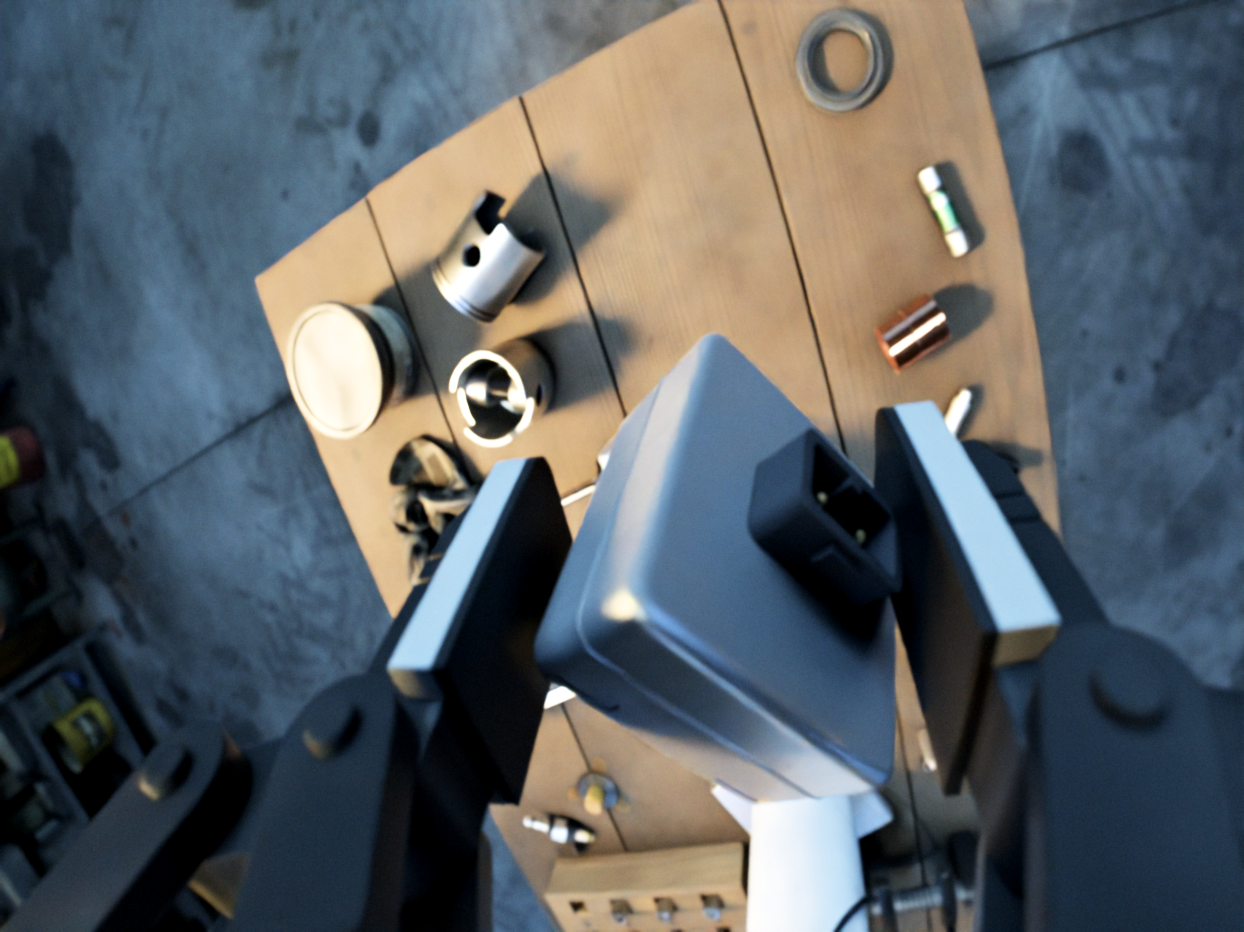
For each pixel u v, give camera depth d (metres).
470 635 0.056
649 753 0.512
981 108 0.308
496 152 0.383
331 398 0.404
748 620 0.056
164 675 2.059
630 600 0.050
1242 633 1.065
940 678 0.051
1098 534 1.096
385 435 0.474
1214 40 0.766
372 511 0.502
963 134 0.315
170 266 1.437
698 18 0.330
